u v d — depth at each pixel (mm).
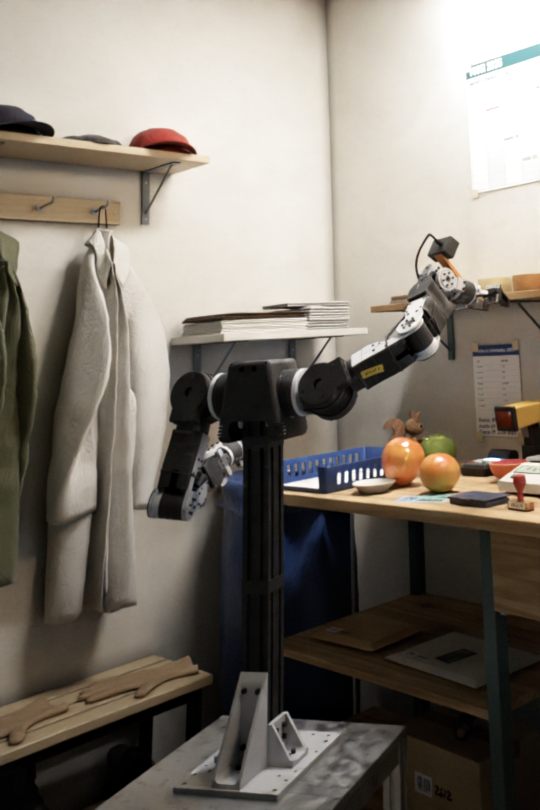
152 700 2348
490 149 2864
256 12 3279
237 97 3163
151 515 1895
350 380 1877
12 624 2436
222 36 3158
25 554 2477
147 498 2594
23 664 2443
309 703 2597
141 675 2480
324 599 2650
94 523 2531
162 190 2905
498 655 1891
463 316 2886
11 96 2620
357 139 3324
